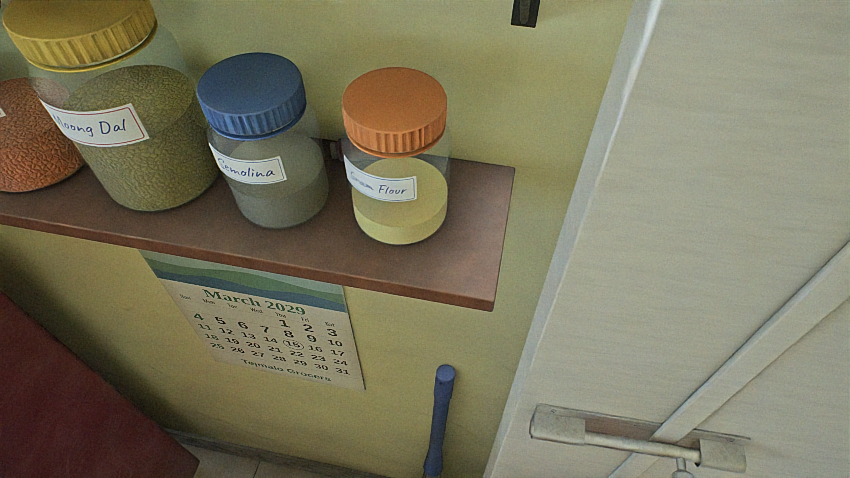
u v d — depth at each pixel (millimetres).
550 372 343
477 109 458
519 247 593
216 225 452
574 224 244
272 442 1478
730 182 197
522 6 312
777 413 336
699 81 167
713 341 283
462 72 432
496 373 855
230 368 1082
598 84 416
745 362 285
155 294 878
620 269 248
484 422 1035
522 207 542
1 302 816
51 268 879
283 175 400
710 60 161
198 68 484
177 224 453
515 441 456
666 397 344
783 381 304
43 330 904
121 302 931
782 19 149
